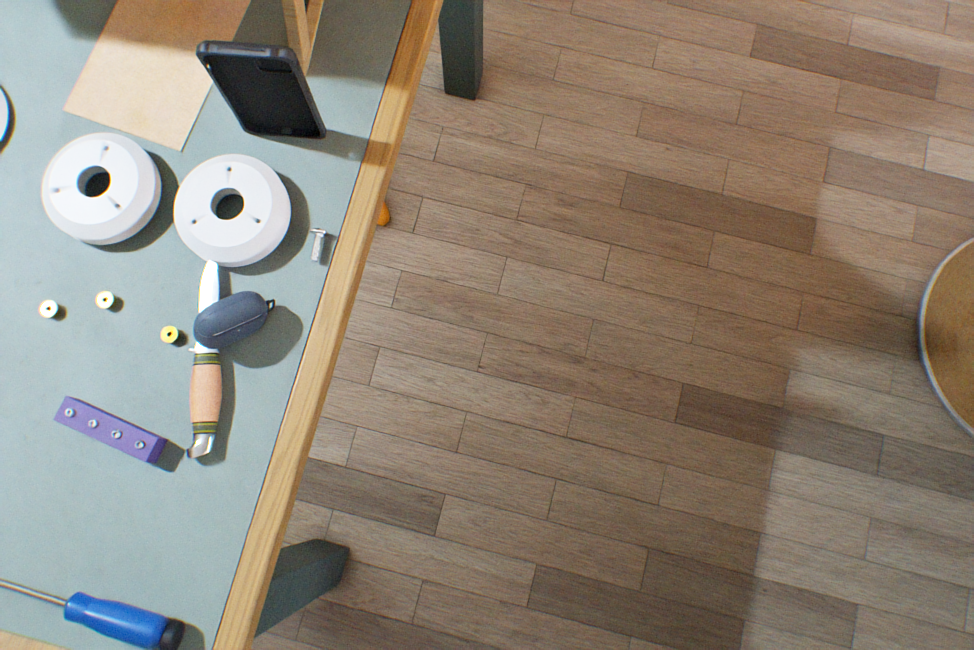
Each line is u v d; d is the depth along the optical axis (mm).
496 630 1410
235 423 749
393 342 1515
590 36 1650
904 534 1449
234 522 730
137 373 758
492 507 1453
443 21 1366
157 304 772
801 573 1434
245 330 740
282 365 761
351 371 1503
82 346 763
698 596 1424
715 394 1499
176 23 830
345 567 1430
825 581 1431
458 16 1340
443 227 1562
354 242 786
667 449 1477
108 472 739
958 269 1458
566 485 1462
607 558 1437
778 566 1436
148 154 803
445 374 1503
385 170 803
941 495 1464
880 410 1495
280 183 774
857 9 1667
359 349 1511
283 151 805
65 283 775
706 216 1571
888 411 1495
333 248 785
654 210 1573
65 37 829
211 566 722
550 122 1610
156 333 766
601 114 1614
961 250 1531
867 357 1516
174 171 800
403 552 1436
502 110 1614
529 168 1589
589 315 1528
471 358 1510
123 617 690
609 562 1435
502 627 1411
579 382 1502
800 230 1567
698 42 1649
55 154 803
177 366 760
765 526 1450
